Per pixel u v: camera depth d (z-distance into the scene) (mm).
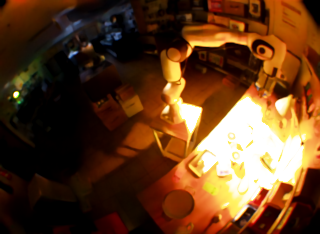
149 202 668
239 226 293
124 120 2371
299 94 626
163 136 1997
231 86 2286
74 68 5160
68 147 2275
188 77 2906
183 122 1010
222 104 2135
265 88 373
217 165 711
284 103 375
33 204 642
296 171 245
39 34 1735
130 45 5445
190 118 1019
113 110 2085
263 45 240
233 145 782
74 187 1621
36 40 1981
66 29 4141
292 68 887
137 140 2053
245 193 524
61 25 2659
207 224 476
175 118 967
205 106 2200
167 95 718
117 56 4966
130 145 2016
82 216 1237
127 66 4143
